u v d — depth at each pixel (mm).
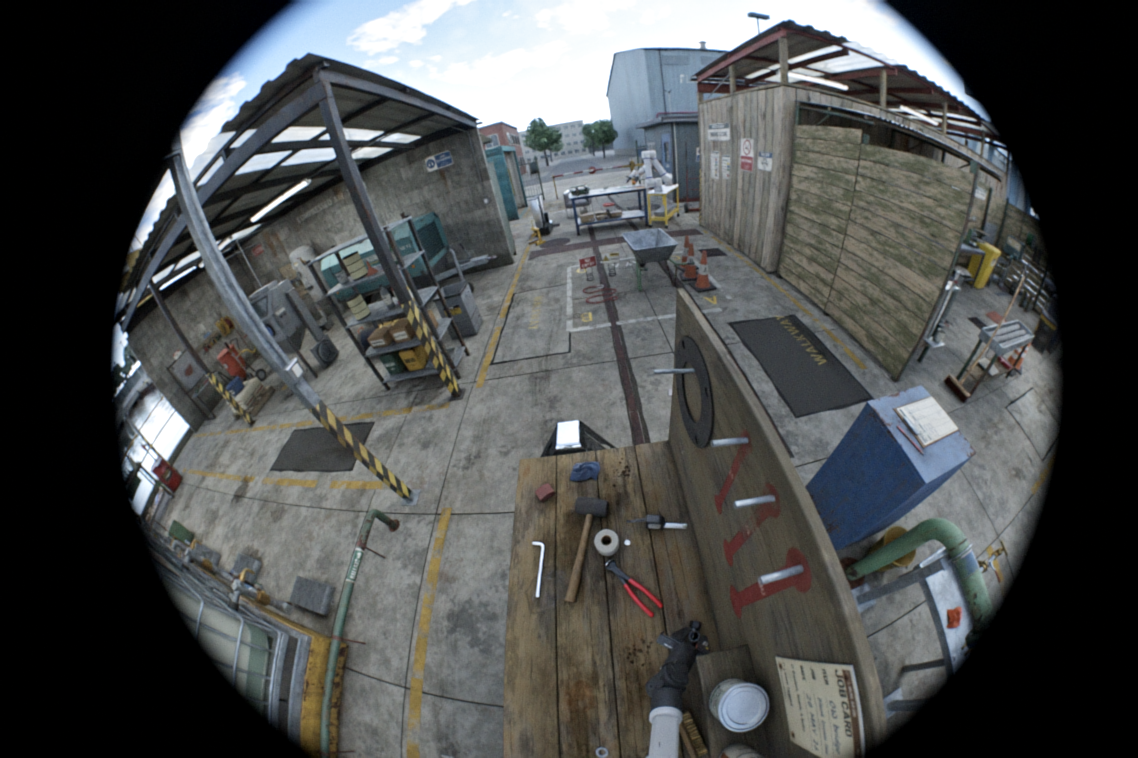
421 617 1309
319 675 782
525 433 2315
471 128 3864
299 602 1240
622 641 618
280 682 558
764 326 2894
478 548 1642
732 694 292
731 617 493
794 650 251
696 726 415
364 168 3969
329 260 3746
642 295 3729
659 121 6516
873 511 955
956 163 2181
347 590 1194
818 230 2652
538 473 1067
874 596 886
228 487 2112
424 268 4033
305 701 597
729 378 462
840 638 176
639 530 855
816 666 197
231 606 702
